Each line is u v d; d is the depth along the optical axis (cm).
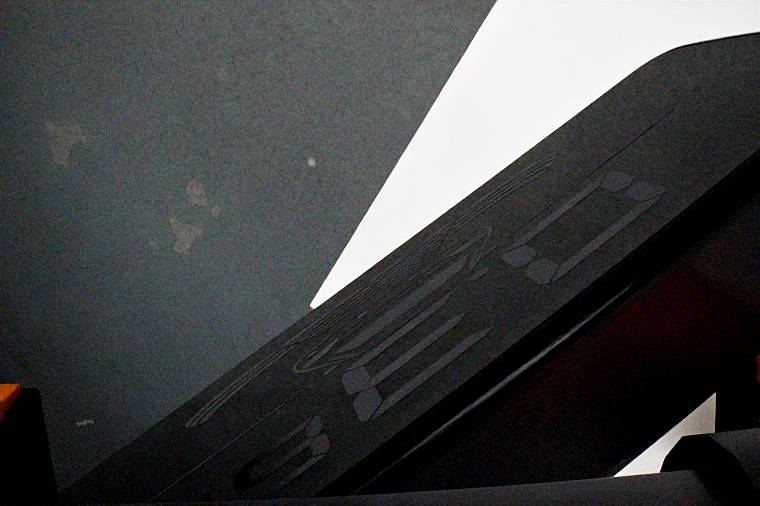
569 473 10.9
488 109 43.4
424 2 139.2
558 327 10.7
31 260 169.8
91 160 161.3
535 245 12.9
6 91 163.4
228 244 157.1
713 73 14.6
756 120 12.1
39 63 160.2
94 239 164.7
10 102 163.6
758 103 12.5
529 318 11.1
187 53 151.7
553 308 11.0
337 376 12.9
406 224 45.7
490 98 43.2
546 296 11.3
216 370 163.3
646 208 11.8
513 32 42.3
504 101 43.1
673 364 11.1
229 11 148.1
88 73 157.8
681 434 44.1
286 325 157.3
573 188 13.9
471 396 10.5
